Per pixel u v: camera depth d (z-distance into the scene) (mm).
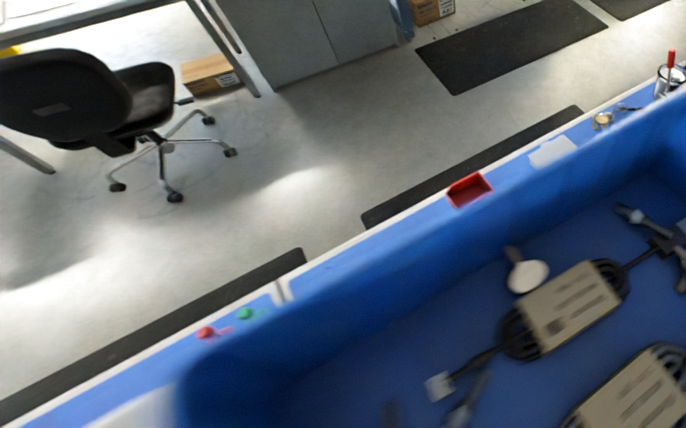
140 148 2160
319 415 182
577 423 173
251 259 1783
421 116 2345
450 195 939
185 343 738
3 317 1612
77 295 1671
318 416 181
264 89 2462
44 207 1926
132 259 1773
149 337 1567
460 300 215
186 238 1840
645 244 237
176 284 1707
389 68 2606
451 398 187
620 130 190
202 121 2232
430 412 183
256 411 163
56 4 1671
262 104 2382
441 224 157
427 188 2022
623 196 258
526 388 190
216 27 2848
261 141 2205
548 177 181
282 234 1861
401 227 894
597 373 194
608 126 1096
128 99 1545
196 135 2223
